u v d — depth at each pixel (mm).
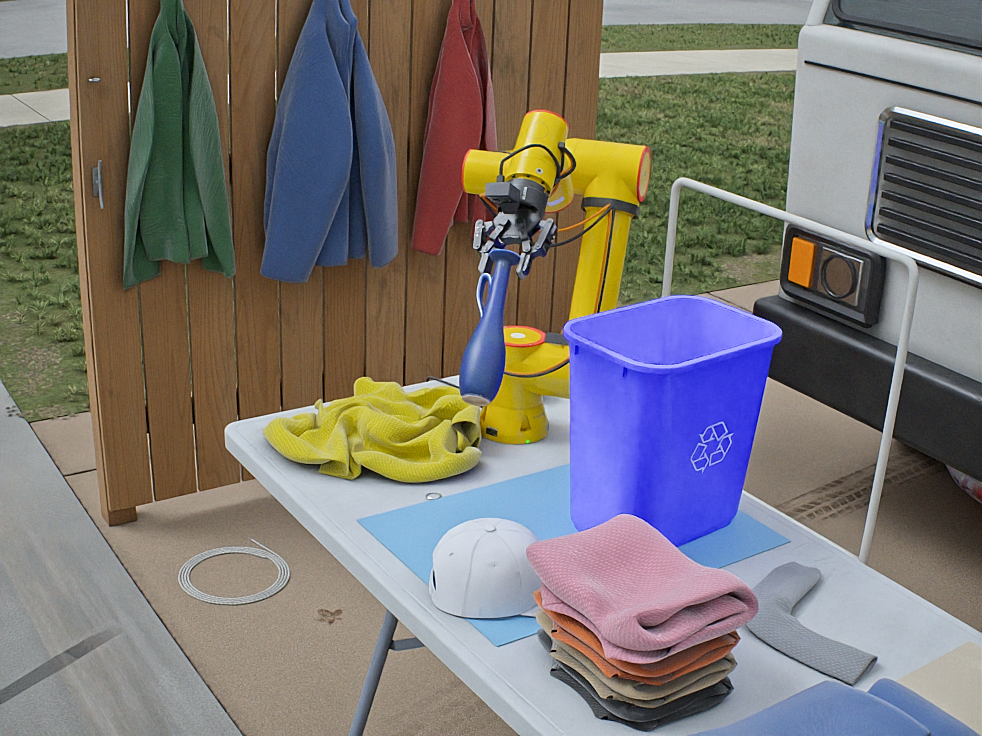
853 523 3798
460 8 3541
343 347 3808
